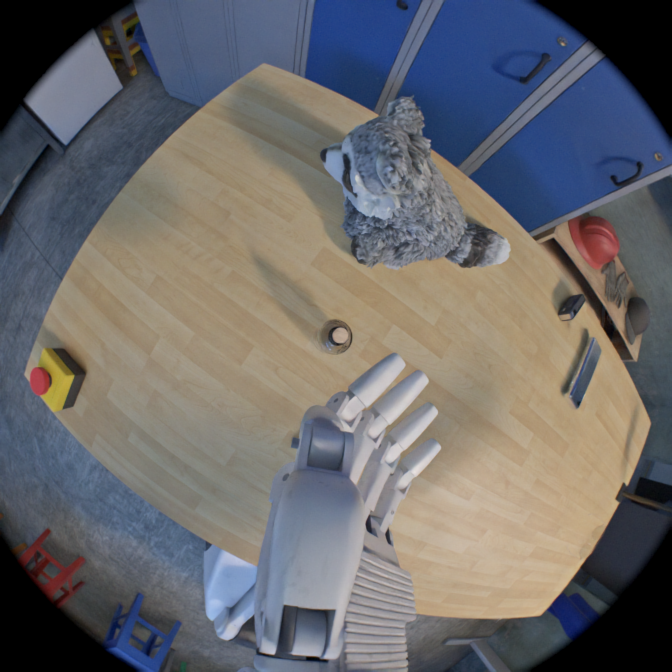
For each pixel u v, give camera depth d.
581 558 0.448
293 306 0.393
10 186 0.700
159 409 0.358
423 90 0.543
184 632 0.915
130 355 0.355
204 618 0.953
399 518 0.399
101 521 0.920
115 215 0.357
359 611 0.067
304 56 0.593
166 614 0.915
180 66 0.791
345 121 0.420
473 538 0.418
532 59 0.289
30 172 0.905
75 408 0.332
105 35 0.643
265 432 0.379
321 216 0.404
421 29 0.368
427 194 0.268
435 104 0.566
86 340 0.343
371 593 0.078
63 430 0.925
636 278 0.861
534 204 0.647
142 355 0.358
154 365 0.360
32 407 0.892
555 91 0.321
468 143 0.623
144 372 0.357
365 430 0.144
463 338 0.427
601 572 0.957
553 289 0.466
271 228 0.393
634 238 0.732
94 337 0.345
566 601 0.900
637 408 0.522
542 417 0.448
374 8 0.356
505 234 0.453
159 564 0.953
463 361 0.425
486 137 0.579
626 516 1.024
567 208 0.567
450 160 0.722
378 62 0.521
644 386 1.292
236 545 0.360
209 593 0.649
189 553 0.987
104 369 0.346
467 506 0.417
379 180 0.239
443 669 1.130
